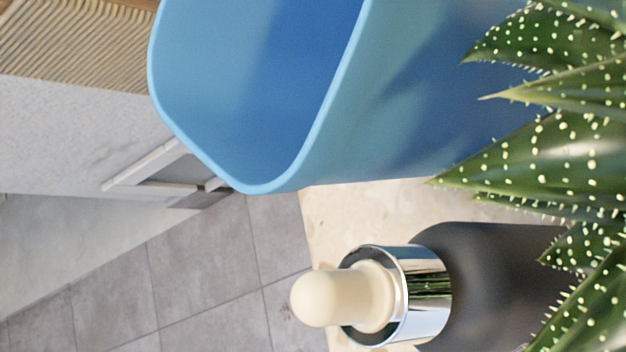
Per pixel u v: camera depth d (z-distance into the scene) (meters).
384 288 0.176
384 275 0.178
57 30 0.932
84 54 0.998
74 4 0.897
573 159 0.126
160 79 0.212
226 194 1.673
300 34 0.235
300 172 0.174
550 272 0.203
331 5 0.236
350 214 0.299
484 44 0.176
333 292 0.168
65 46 0.969
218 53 0.222
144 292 1.867
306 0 0.230
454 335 0.191
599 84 0.106
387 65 0.174
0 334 2.335
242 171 0.191
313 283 0.168
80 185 1.498
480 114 0.205
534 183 0.131
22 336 2.246
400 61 0.176
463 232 0.195
